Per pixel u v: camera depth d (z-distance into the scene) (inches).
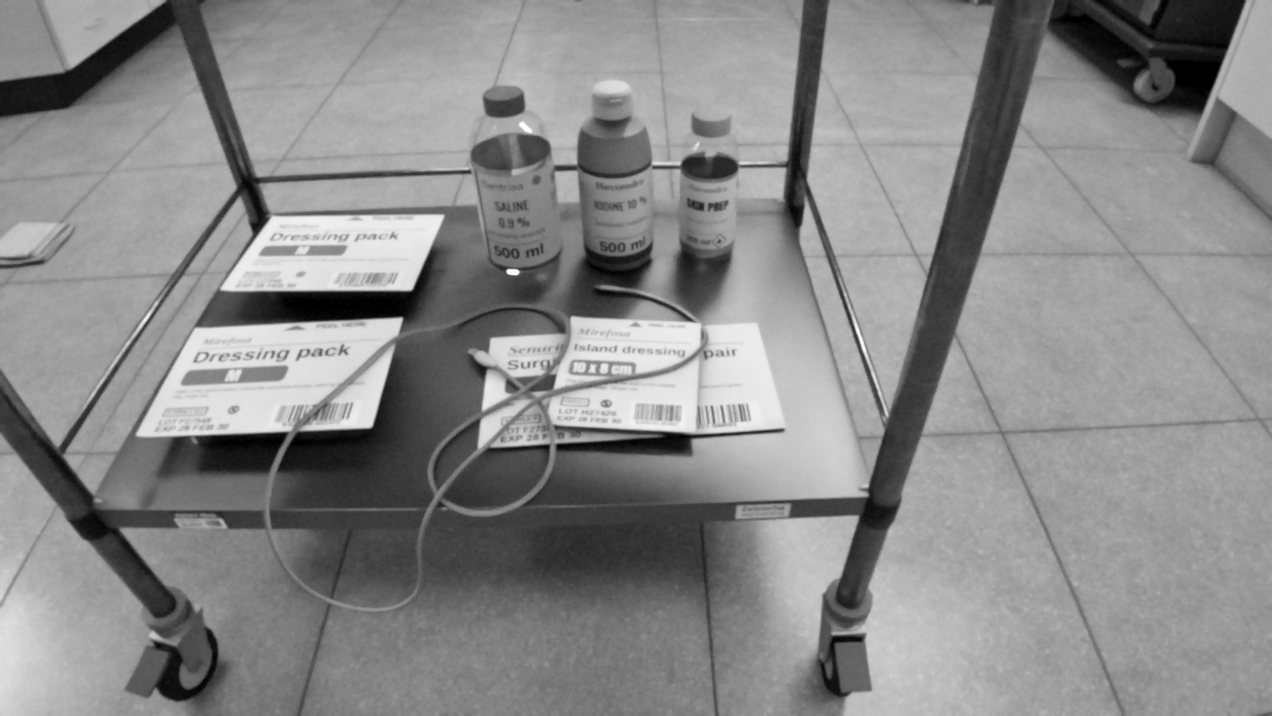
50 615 29.24
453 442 23.33
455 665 28.44
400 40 79.05
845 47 76.85
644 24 81.66
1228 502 33.71
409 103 66.57
